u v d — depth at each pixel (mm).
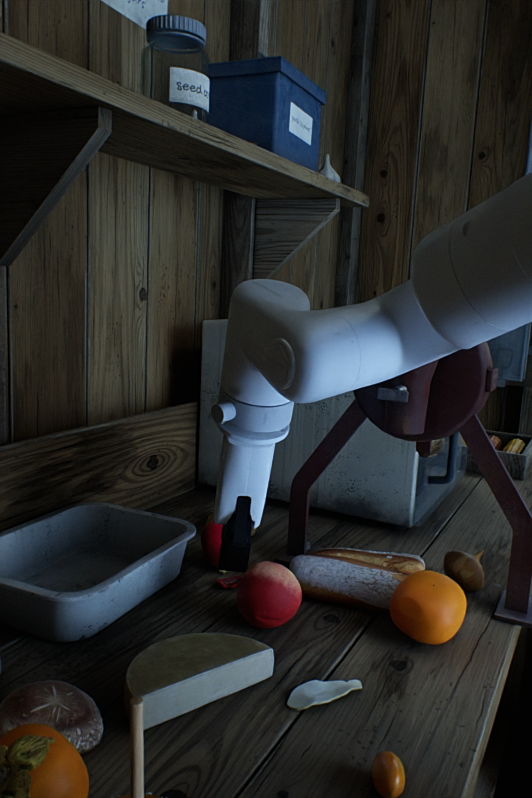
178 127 705
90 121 625
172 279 1126
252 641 603
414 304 570
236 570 729
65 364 927
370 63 1709
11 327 836
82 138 632
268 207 1208
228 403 632
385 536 956
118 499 946
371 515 980
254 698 564
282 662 620
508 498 722
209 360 1076
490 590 797
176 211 1113
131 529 833
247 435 648
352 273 1775
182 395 1194
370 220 1776
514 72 1572
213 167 913
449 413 736
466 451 1219
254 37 1168
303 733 523
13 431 859
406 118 1700
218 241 1239
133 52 974
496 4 1572
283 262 1216
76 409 957
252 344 582
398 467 952
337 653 641
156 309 1096
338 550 792
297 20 1412
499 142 1606
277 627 684
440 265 429
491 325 431
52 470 823
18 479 776
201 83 796
